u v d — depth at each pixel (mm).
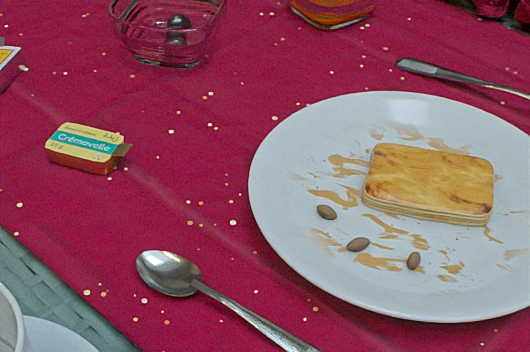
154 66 545
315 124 470
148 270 394
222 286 392
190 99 515
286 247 387
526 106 519
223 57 556
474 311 358
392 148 454
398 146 456
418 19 605
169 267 397
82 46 563
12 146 473
